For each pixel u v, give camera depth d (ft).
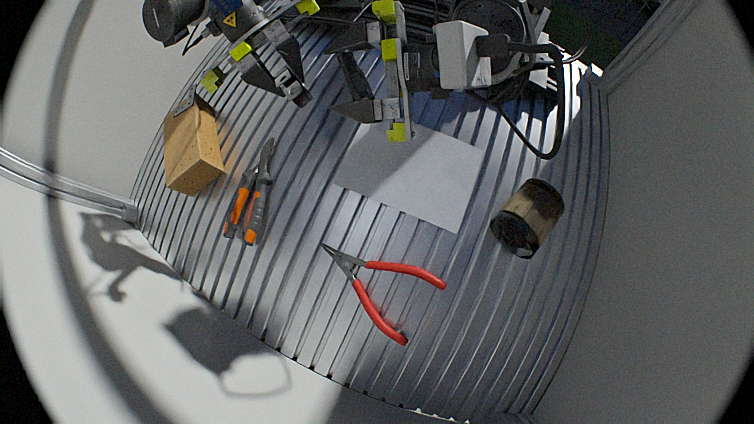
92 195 0.852
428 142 1.279
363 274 1.158
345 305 1.130
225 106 1.408
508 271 1.148
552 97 1.291
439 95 0.772
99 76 0.651
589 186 1.198
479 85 0.386
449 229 1.183
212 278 1.173
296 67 0.816
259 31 0.682
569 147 1.256
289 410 0.683
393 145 1.283
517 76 0.633
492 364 1.030
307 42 1.487
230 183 1.284
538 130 1.279
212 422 0.416
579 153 1.263
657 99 0.735
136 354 0.425
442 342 1.073
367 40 0.725
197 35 1.343
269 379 0.817
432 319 1.100
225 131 1.363
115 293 0.572
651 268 0.649
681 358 0.262
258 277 1.169
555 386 0.913
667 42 0.525
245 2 0.560
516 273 1.124
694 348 0.219
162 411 0.313
